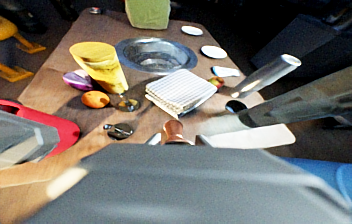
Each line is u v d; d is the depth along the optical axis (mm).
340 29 1033
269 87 1632
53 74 293
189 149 50
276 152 1028
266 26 2227
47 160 187
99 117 245
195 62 436
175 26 625
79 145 208
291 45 1367
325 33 1101
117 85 254
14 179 168
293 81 1853
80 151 202
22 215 574
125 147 52
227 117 305
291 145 1100
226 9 3287
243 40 2591
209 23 2910
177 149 50
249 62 1992
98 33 448
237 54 2102
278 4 1994
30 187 637
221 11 3561
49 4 2028
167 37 528
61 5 1617
